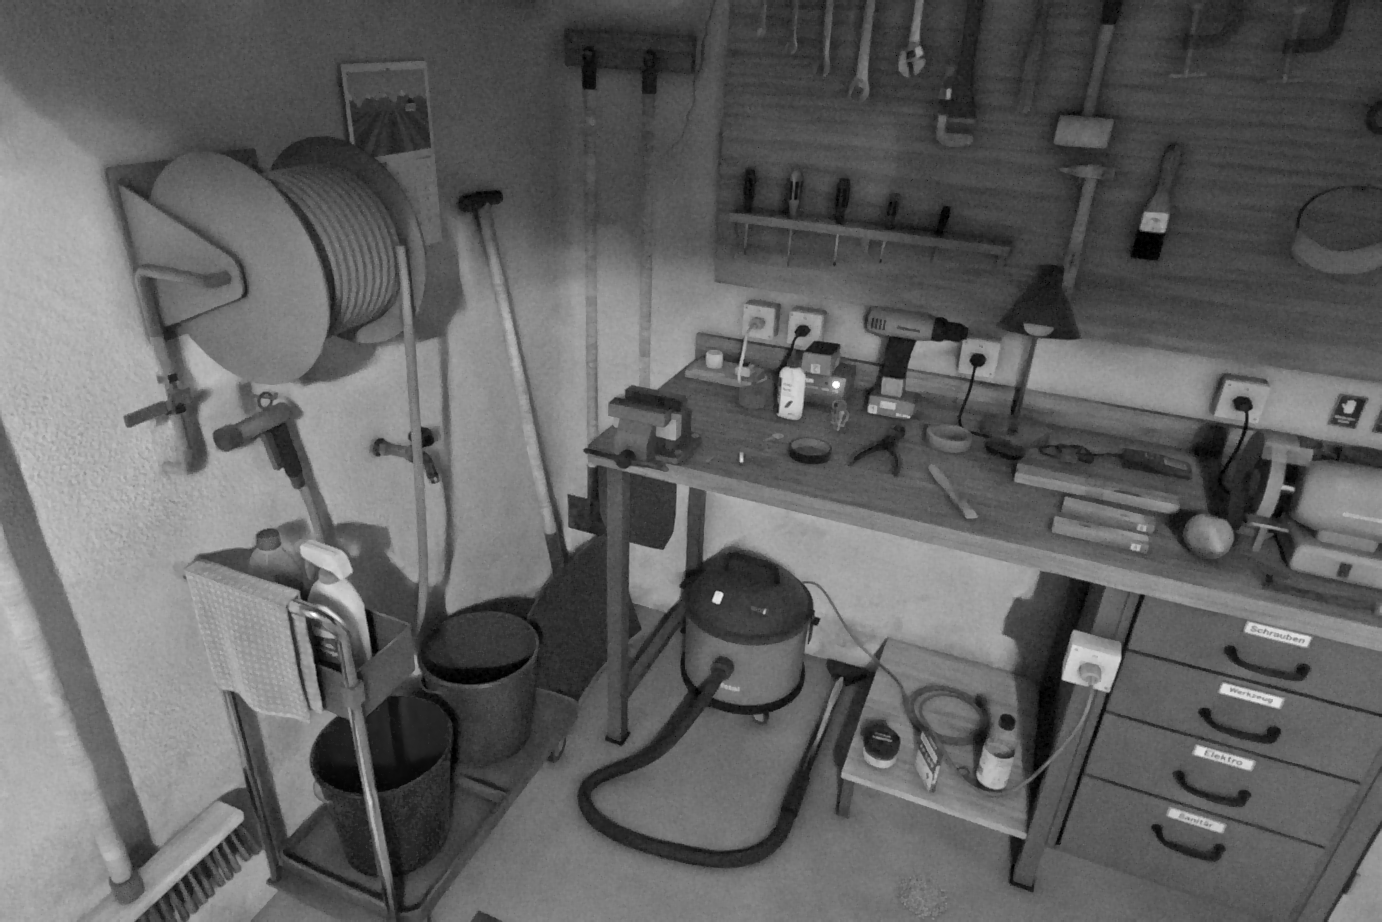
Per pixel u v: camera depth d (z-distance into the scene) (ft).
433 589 7.160
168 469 4.564
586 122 6.969
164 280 4.159
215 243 3.984
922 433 6.448
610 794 6.967
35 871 4.401
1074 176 5.898
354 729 4.603
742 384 7.085
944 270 6.485
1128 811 5.675
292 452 5.122
